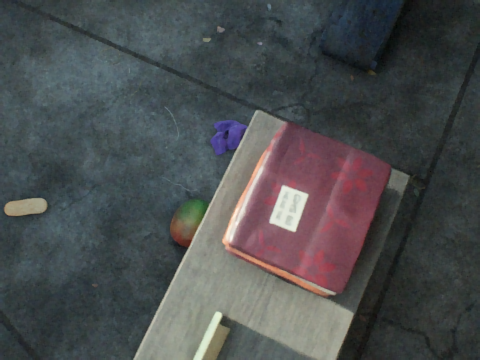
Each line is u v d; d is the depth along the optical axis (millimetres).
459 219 1402
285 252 830
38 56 1507
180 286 924
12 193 1411
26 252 1373
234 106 1475
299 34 1530
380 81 1497
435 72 1505
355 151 872
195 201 1341
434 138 1457
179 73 1500
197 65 1504
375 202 852
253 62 1508
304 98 1483
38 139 1448
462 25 1541
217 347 879
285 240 834
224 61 1508
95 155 1438
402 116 1472
